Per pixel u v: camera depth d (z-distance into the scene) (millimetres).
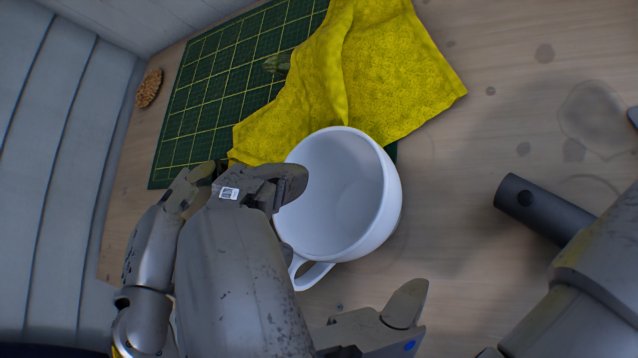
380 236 288
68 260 658
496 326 270
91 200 709
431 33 382
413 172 352
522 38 319
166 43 751
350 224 362
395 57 360
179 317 141
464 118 336
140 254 315
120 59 770
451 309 296
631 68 250
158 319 293
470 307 287
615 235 86
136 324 278
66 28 657
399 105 364
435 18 384
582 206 254
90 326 682
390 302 166
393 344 141
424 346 299
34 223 602
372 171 356
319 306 369
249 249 133
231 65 575
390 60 361
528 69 309
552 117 286
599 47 270
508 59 323
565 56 289
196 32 695
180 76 668
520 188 257
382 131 370
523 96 307
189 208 538
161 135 644
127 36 726
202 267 122
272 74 464
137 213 628
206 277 119
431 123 355
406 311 162
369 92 380
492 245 291
